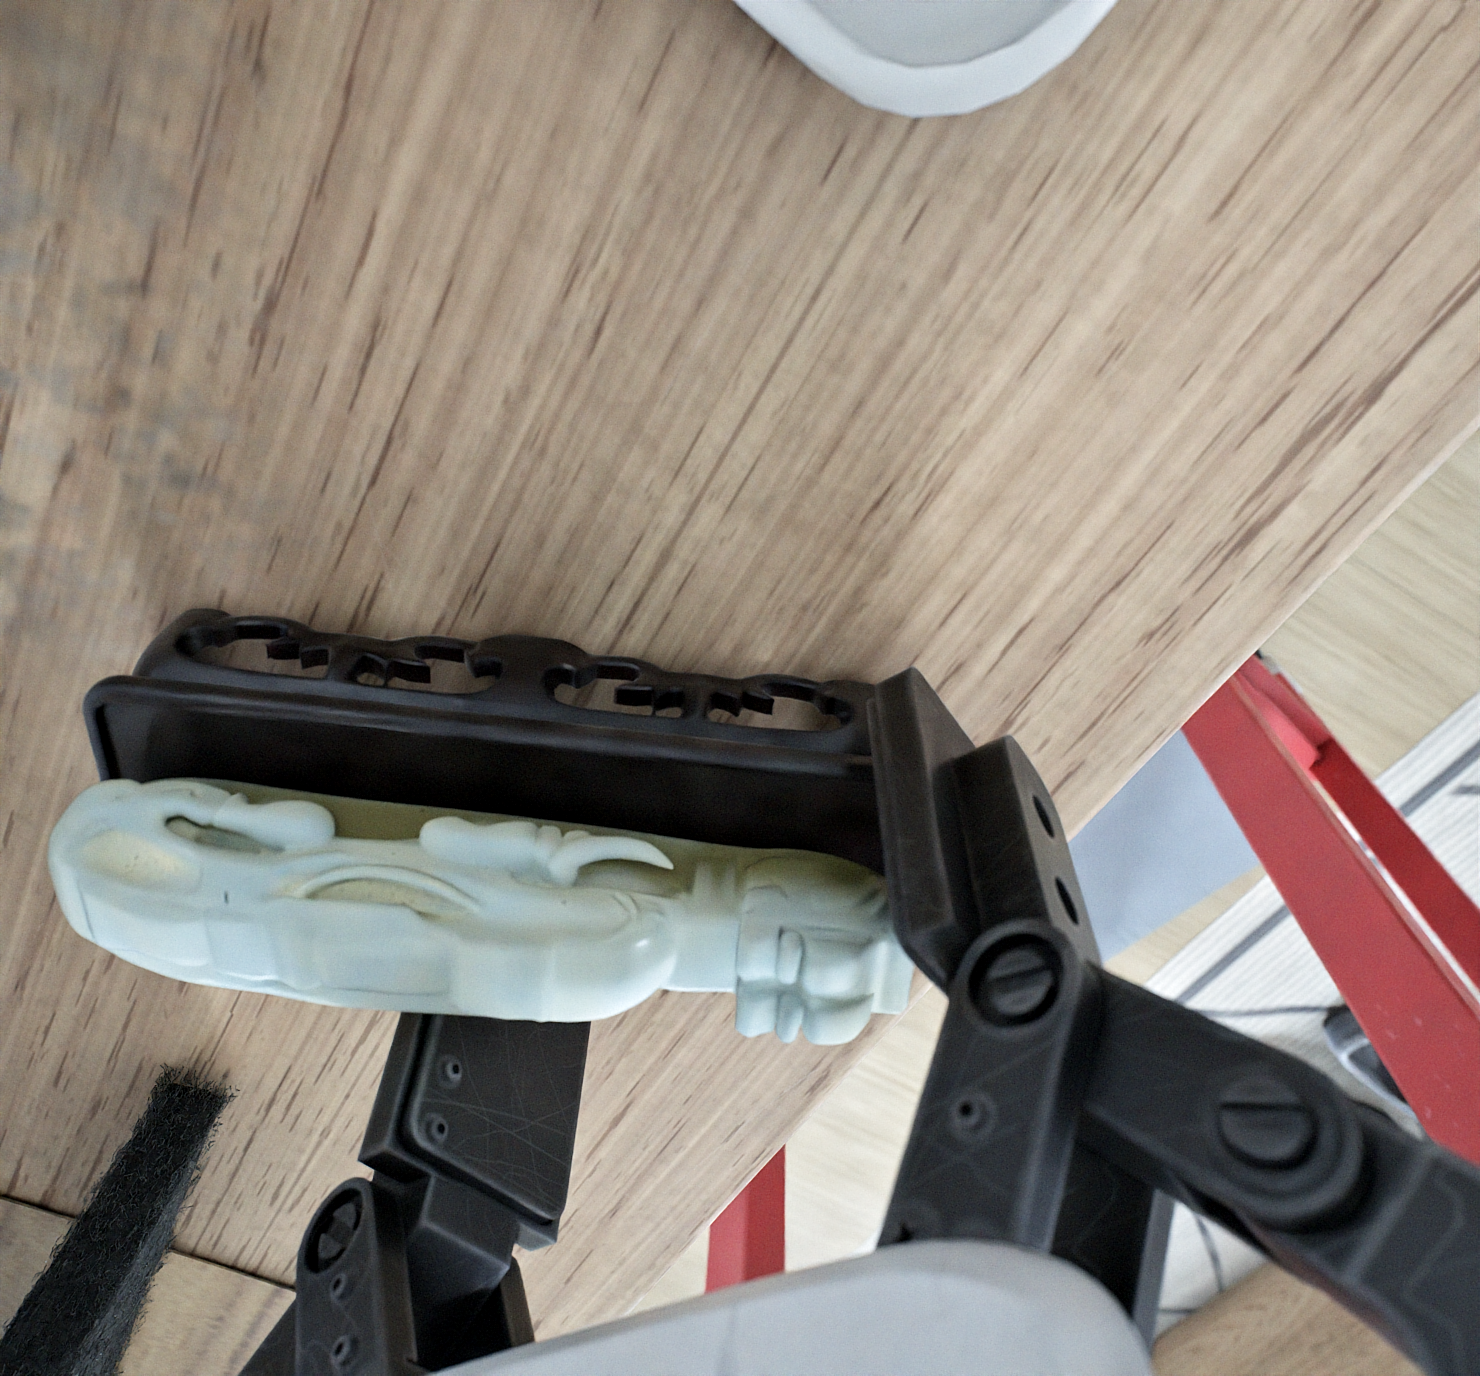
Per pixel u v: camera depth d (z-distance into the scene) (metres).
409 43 0.119
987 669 0.155
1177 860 0.847
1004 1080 0.090
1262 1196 0.079
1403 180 0.122
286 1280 0.239
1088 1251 0.099
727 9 0.116
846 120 0.120
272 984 0.129
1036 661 0.154
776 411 0.137
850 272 0.128
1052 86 0.118
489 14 0.117
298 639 0.147
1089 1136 0.100
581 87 0.120
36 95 0.123
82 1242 0.178
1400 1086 0.349
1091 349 0.132
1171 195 0.123
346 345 0.135
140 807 0.129
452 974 0.125
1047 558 0.146
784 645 0.154
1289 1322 1.538
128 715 0.136
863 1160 1.547
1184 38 0.116
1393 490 0.139
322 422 0.140
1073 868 0.124
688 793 0.139
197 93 0.122
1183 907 0.870
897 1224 0.087
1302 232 0.124
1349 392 0.133
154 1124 0.196
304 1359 0.120
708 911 0.129
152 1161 0.191
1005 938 0.099
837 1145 1.533
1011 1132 0.087
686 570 0.149
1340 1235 0.078
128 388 0.139
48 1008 0.198
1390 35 0.115
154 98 0.123
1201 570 0.146
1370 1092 1.417
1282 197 0.123
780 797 0.139
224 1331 0.247
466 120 0.122
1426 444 0.136
